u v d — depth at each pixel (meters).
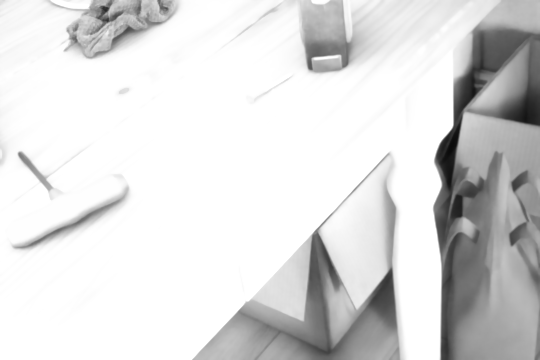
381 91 0.599
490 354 1.126
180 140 0.596
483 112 1.469
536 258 1.204
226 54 0.697
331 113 0.584
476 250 1.138
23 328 0.462
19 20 0.863
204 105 0.632
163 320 0.463
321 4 0.613
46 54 0.775
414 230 0.857
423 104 0.749
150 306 0.456
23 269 0.507
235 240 0.499
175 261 0.484
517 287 1.099
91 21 0.750
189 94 0.651
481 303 1.077
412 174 0.817
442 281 1.440
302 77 0.637
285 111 0.600
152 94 0.664
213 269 0.488
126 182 0.538
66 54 0.765
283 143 0.565
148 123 0.626
